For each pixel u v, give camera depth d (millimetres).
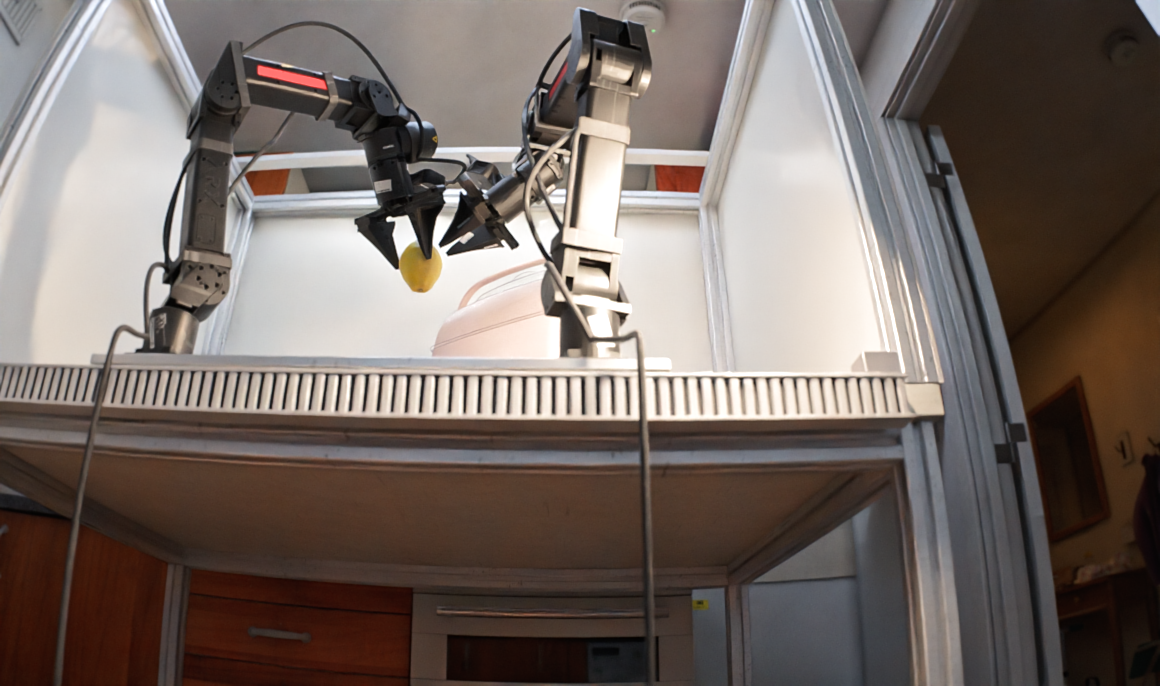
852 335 922
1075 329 3228
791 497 925
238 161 1630
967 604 1483
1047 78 2064
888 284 732
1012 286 3311
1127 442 2769
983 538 1449
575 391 637
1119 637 2370
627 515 988
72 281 1040
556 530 1070
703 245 1734
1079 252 3005
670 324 1670
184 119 1403
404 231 1759
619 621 1497
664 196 1778
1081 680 2880
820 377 651
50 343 981
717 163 1624
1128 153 2344
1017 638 1332
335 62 2108
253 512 1023
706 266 1699
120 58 1113
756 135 1381
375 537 1143
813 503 917
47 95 875
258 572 1345
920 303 723
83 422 647
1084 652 2902
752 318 1439
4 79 1487
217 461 663
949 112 2272
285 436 660
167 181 1358
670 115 2368
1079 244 2945
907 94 1871
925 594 602
